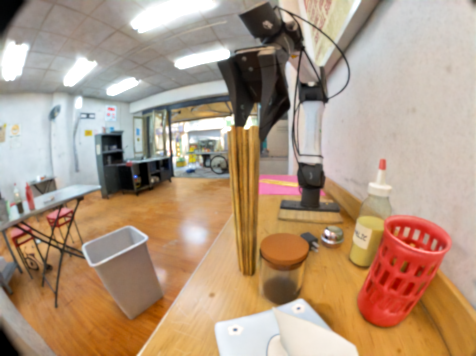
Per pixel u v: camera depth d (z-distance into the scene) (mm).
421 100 155
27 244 689
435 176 147
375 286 131
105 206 2490
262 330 105
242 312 179
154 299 813
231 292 216
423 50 104
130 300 645
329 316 155
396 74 203
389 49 192
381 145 315
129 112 4739
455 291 55
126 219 2050
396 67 195
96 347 308
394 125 253
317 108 437
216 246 342
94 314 525
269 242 207
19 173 1079
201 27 1679
